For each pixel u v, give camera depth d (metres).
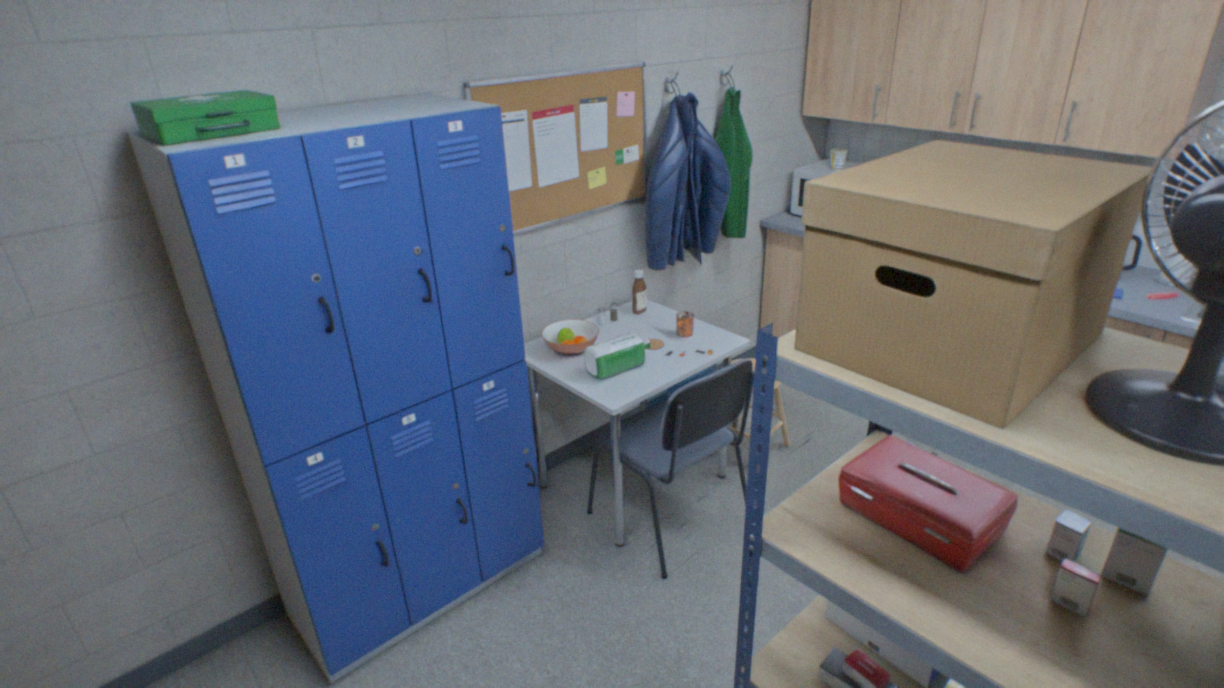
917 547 1.187
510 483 2.635
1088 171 0.971
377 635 2.426
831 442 3.580
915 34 3.325
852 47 3.574
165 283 2.067
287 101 2.137
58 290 1.897
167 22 1.876
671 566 2.839
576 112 2.871
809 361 1.038
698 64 3.277
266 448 1.946
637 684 2.360
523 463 2.648
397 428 2.218
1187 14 2.585
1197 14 2.565
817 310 1.017
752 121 3.675
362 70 2.259
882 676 1.310
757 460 1.161
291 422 1.972
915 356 0.923
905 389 0.950
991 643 1.011
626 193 3.204
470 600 2.706
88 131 1.835
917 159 1.061
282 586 2.507
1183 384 0.851
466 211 2.142
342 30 2.180
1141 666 0.969
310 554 2.146
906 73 3.415
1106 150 2.908
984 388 0.866
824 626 1.496
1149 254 3.175
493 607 2.673
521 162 2.765
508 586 2.766
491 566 2.705
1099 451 0.822
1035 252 0.768
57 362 1.946
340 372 2.026
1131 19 2.711
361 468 2.174
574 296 3.202
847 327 0.988
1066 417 0.888
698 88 3.326
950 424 0.884
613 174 3.114
